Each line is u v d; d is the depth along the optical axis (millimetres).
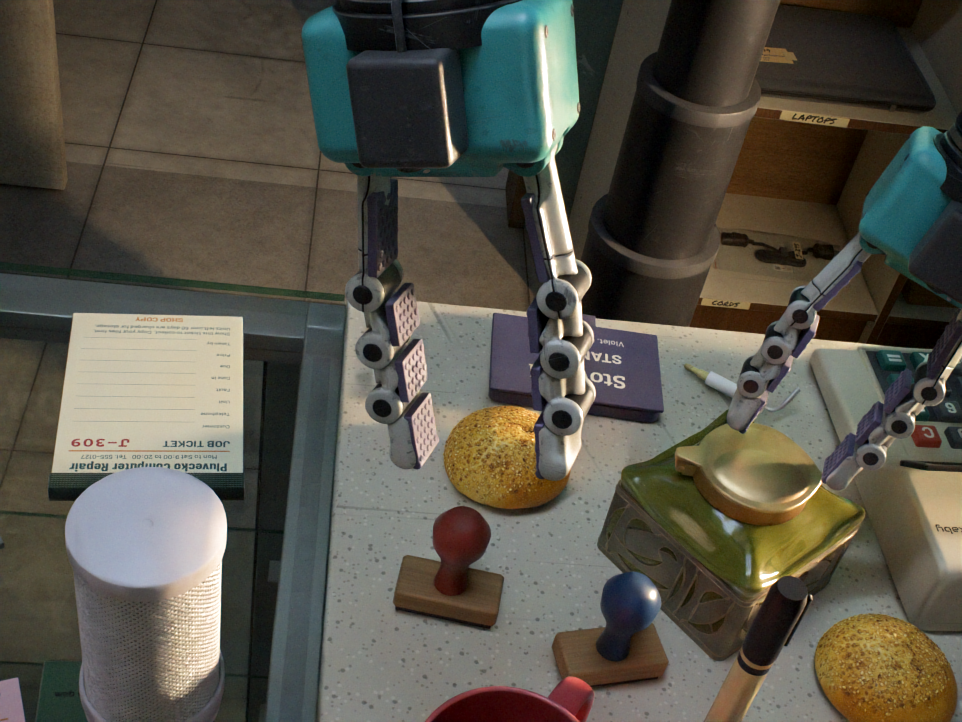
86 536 535
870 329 2275
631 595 639
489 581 698
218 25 2888
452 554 655
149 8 2897
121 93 2637
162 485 561
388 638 683
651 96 1254
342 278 2317
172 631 551
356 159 444
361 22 413
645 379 841
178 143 2540
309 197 2477
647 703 678
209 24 2886
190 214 2385
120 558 530
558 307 459
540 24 408
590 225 1395
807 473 695
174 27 2854
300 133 2629
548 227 452
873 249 621
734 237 2317
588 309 1433
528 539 747
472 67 415
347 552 721
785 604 570
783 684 700
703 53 1208
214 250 2320
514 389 815
